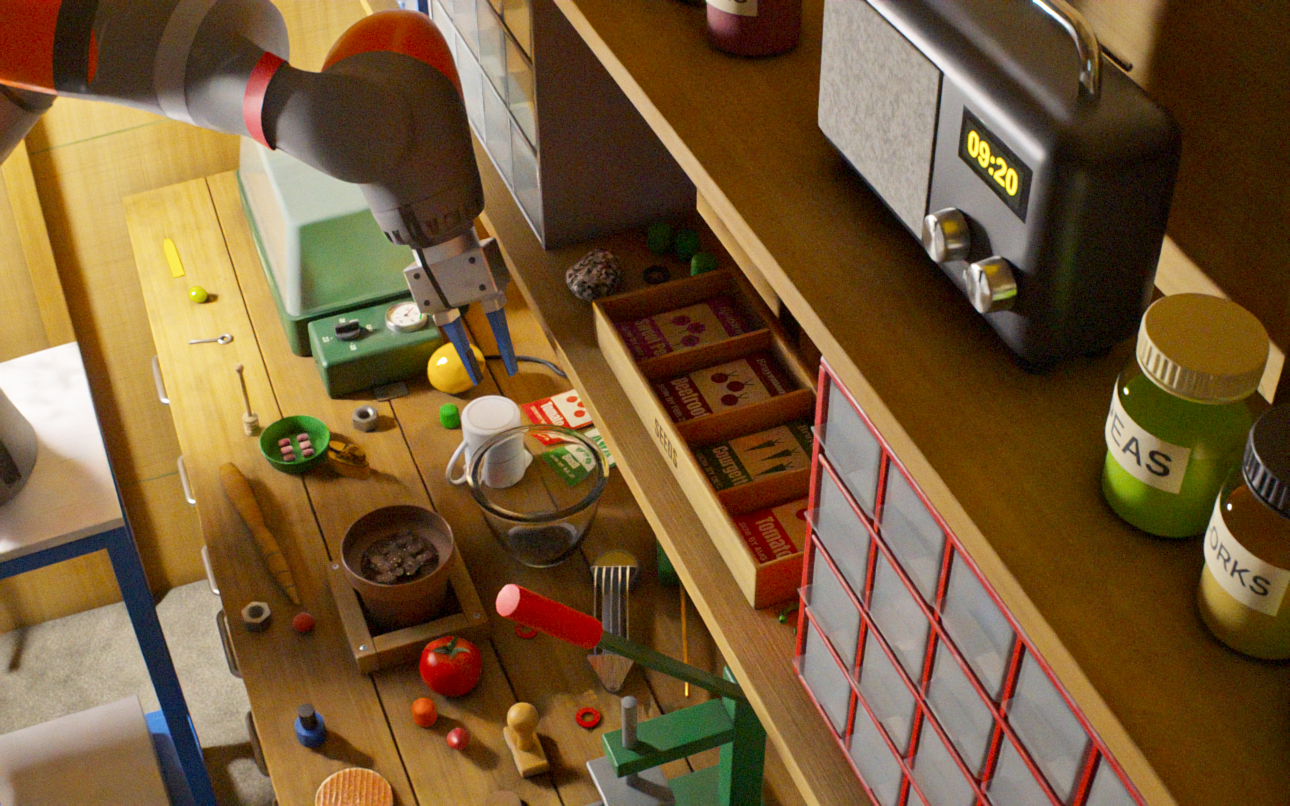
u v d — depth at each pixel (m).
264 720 1.723
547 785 1.659
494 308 1.500
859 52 0.922
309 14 2.459
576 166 1.552
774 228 0.971
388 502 1.971
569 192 1.568
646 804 1.483
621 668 1.721
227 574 1.884
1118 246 0.806
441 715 1.729
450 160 1.442
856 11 0.911
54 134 2.415
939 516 0.904
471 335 2.218
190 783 2.278
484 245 1.482
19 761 2.460
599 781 1.503
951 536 0.894
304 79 1.385
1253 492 0.673
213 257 2.354
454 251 1.476
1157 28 0.927
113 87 1.474
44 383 2.126
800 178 1.011
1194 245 0.951
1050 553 0.771
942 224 0.856
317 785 1.659
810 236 0.965
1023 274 0.819
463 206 1.457
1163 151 0.778
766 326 1.446
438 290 1.496
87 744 2.489
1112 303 0.832
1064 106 0.781
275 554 1.877
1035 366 0.865
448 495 1.980
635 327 1.472
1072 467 0.815
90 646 2.969
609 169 1.569
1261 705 0.696
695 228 1.627
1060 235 0.790
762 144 1.041
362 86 1.372
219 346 2.200
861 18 0.908
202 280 2.313
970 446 0.828
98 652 2.959
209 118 1.468
